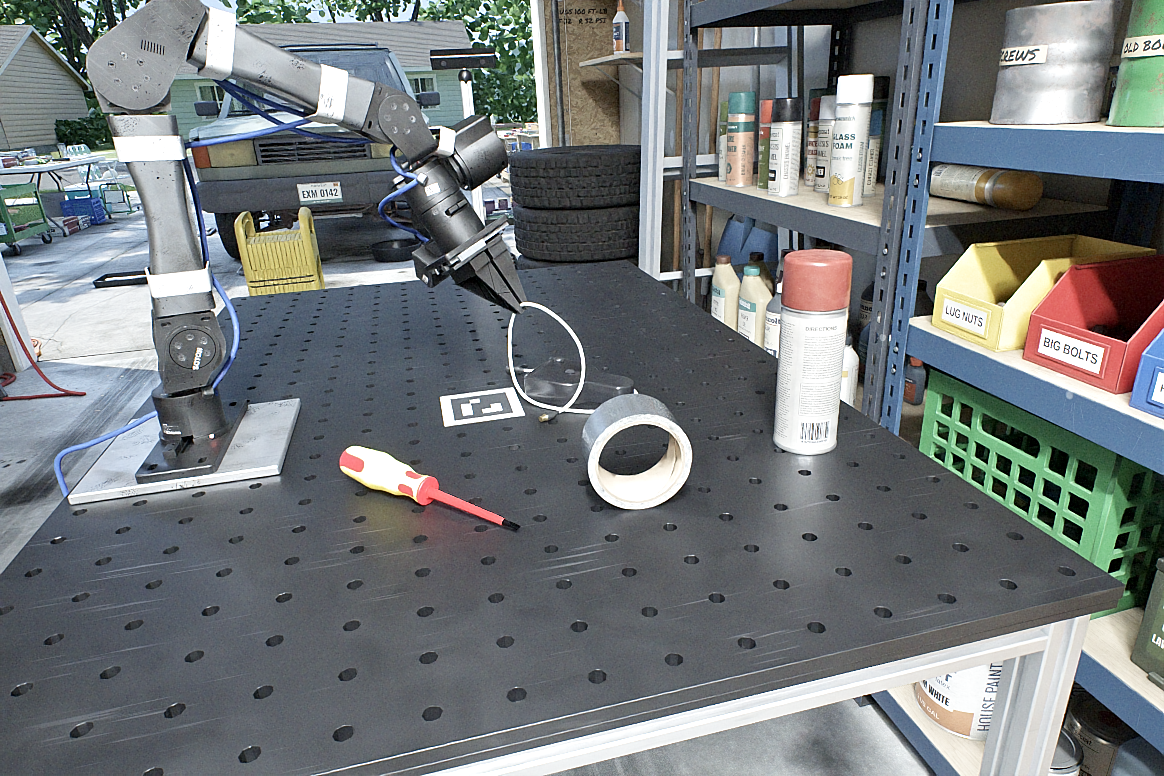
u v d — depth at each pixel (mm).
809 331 701
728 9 1613
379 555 613
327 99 760
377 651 505
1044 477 989
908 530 614
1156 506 1176
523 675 478
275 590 574
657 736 486
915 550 587
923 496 664
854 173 1382
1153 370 807
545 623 524
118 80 658
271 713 457
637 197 3205
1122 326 1000
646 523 641
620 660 487
